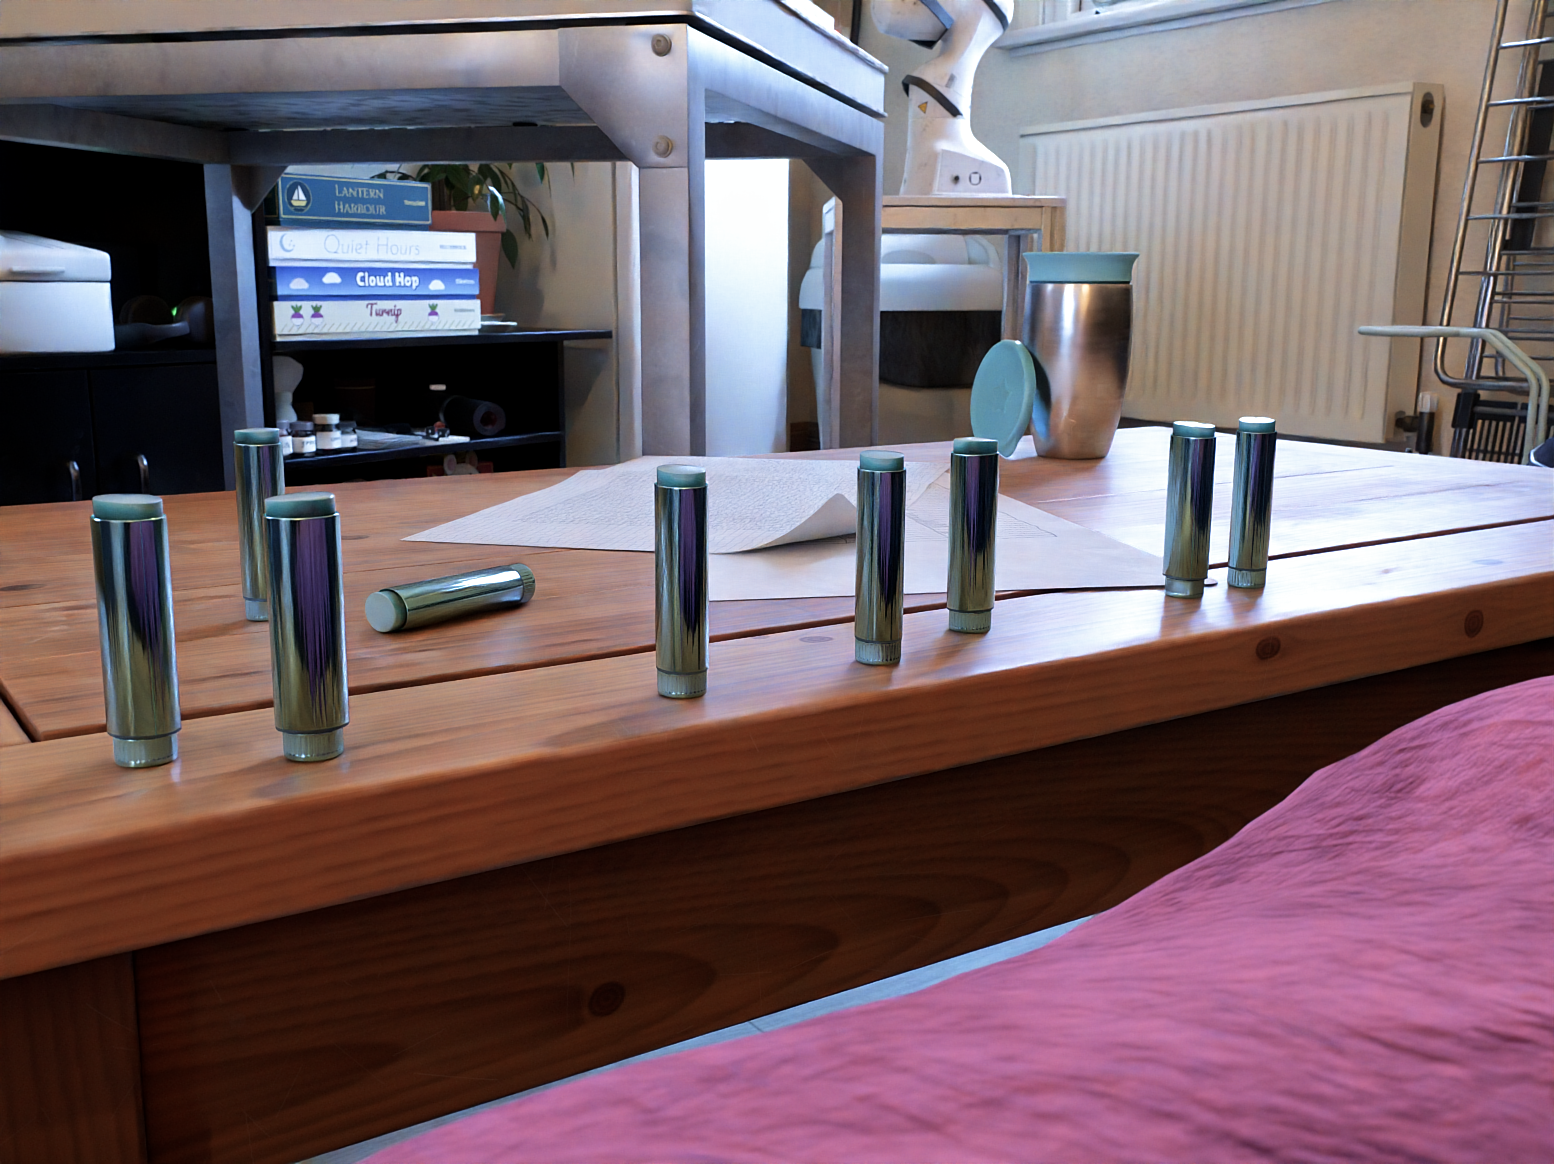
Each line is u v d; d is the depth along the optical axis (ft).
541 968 1.606
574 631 1.912
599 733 1.500
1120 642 1.888
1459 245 7.650
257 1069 1.451
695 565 1.592
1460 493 3.193
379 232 7.950
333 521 1.382
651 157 3.771
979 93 11.530
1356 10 8.838
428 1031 1.545
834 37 5.073
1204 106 9.357
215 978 1.415
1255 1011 0.583
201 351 7.197
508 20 3.789
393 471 9.814
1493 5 8.166
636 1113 0.573
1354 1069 0.518
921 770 1.709
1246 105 9.101
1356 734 2.341
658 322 3.853
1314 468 3.606
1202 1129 0.457
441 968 1.541
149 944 1.266
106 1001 1.337
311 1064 1.481
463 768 1.400
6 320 6.530
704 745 1.539
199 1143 1.432
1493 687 2.530
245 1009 1.435
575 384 9.701
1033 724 1.794
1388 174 8.372
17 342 6.577
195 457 7.257
